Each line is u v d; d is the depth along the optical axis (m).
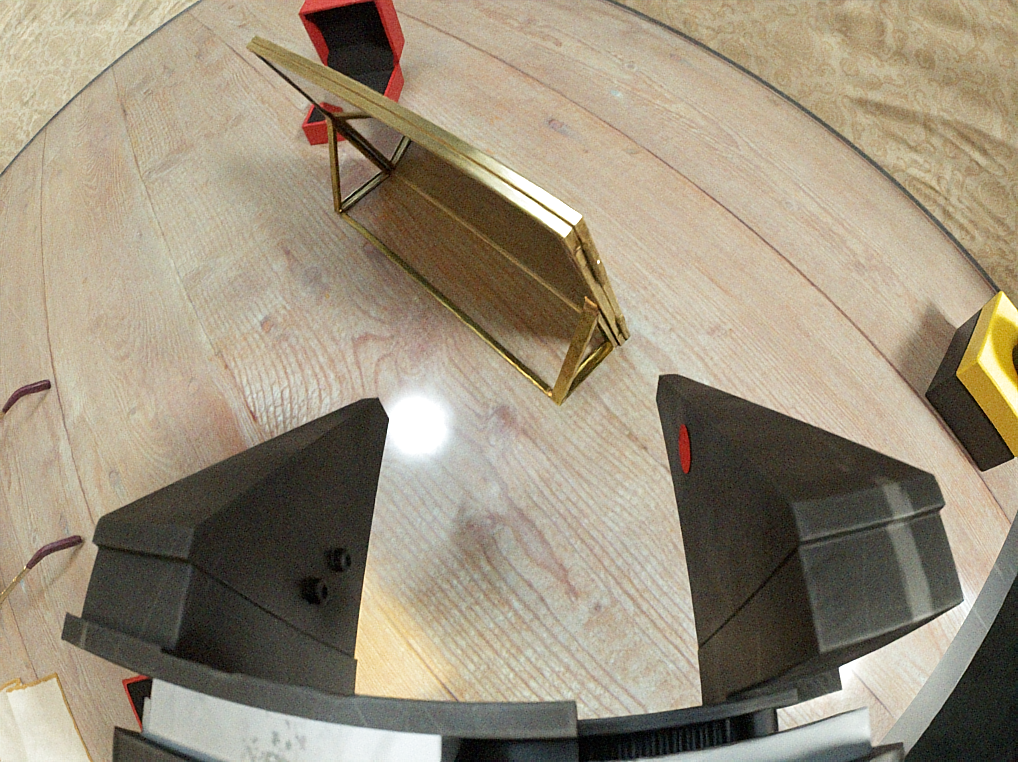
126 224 0.327
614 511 0.225
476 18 0.383
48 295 0.313
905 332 0.245
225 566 0.069
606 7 0.381
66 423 0.264
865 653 0.062
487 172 0.130
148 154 0.361
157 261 0.306
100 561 0.062
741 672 0.072
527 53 0.354
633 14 0.375
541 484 0.232
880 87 0.243
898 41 0.204
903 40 0.200
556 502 0.229
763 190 0.288
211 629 0.062
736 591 0.077
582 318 0.199
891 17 0.195
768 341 0.250
